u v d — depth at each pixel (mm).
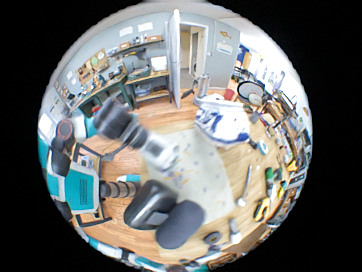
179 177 348
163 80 1914
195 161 383
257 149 383
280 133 421
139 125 171
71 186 80
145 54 1111
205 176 343
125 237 457
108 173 1100
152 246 428
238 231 123
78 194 97
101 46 501
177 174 355
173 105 1894
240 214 203
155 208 183
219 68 1670
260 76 1941
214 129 259
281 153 318
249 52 1533
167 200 210
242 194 265
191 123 504
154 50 1146
